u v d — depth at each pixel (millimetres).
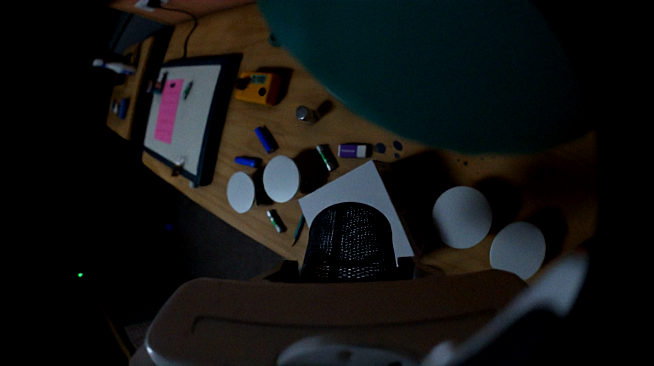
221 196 658
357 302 120
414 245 348
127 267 2295
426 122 50
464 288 119
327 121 502
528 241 287
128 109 915
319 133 511
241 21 643
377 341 79
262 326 108
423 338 93
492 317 95
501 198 348
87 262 1830
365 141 463
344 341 78
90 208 2521
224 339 97
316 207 408
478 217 326
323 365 79
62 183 2696
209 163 664
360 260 180
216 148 671
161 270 2100
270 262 1559
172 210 2171
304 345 81
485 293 111
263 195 583
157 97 819
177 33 847
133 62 945
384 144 446
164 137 768
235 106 636
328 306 119
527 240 288
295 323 107
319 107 511
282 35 56
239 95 573
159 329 94
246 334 102
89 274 1479
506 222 343
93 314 1458
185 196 2045
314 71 55
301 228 531
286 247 550
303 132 529
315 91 516
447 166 393
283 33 55
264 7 58
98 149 4017
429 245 405
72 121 3770
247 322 109
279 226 546
